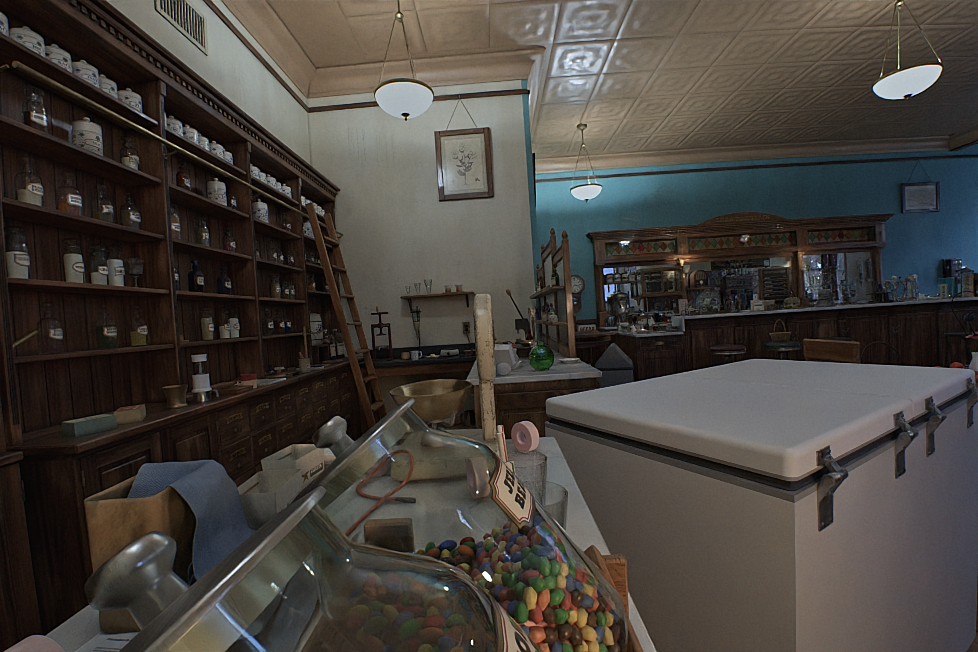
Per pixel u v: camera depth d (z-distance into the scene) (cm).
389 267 448.2
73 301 178.1
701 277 720.9
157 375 212.7
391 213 446.6
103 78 185.5
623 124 605.9
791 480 74.3
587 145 678.7
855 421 87.7
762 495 77.8
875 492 90.1
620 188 741.6
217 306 276.1
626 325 522.6
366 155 445.5
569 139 649.1
